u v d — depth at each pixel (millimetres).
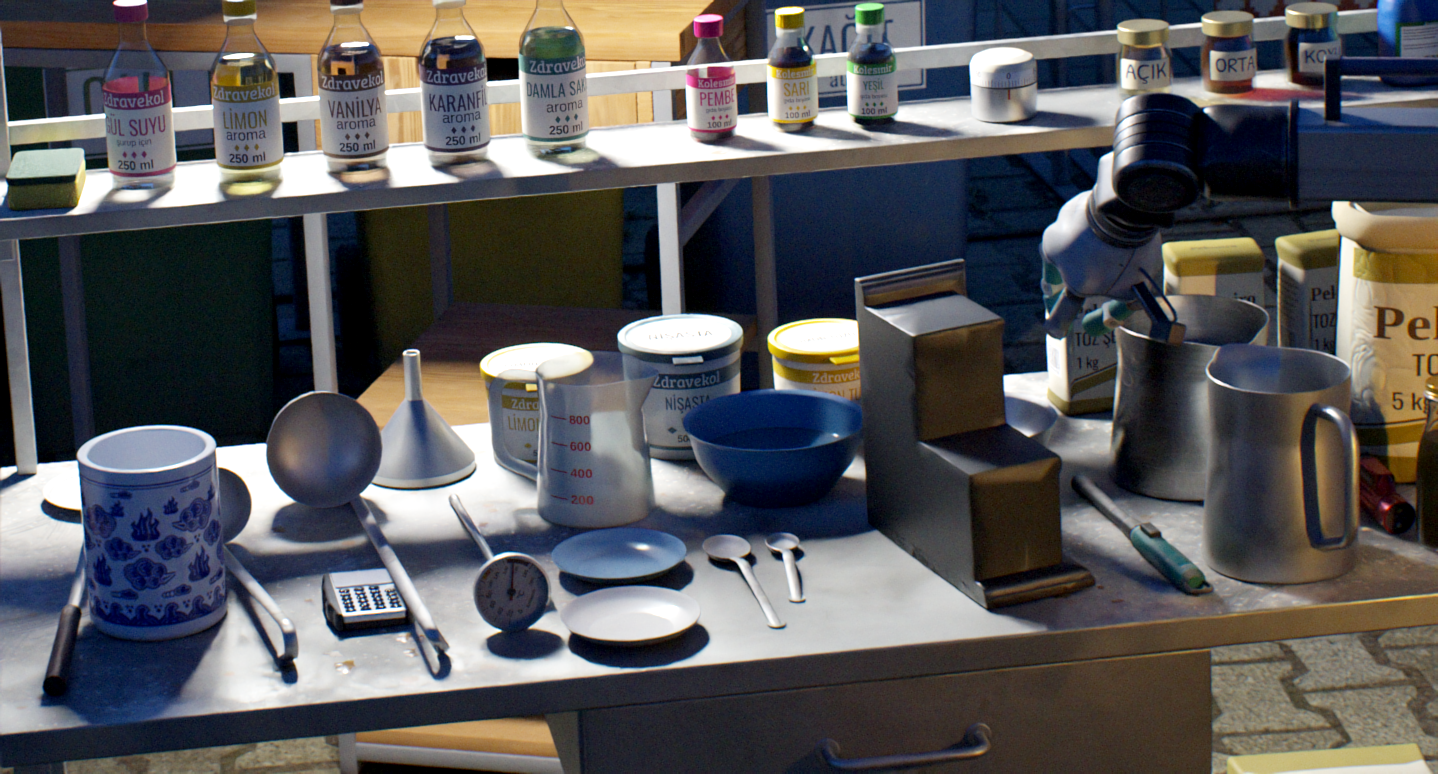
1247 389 3362
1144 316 3574
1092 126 3606
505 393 3637
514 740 4844
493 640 3253
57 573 3461
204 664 3237
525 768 4842
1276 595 3253
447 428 3659
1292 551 3265
